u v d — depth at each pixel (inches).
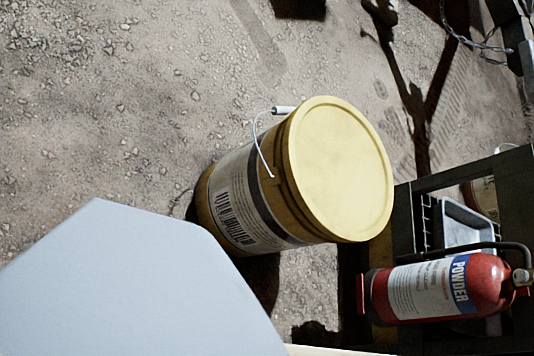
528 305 40.85
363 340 57.62
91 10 47.15
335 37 71.97
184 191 48.00
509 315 58.31
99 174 42.98
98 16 47.45
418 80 84.24
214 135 52.36
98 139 43.86
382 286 45.21
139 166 45.69
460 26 102.23
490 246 40.85
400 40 84.18
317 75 66.74
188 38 53.92
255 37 60.89
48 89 42.21
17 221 37.62
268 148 40.38
